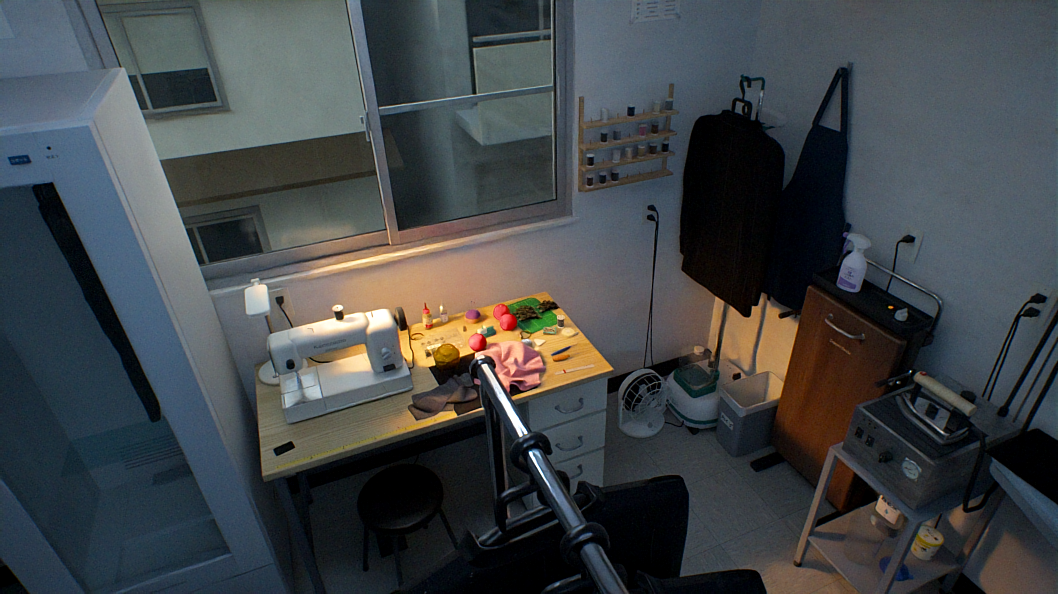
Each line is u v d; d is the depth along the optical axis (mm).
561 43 2302
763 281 2474
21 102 1460
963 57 1861
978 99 1850
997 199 1867
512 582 829
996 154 1839
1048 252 1774
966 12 1824
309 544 2371
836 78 2244
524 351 2344
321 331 2047
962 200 1964
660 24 2399
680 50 2489
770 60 2557
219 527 1962
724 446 2964
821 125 2366
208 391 1772
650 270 3019
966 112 1890
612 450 2991
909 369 2135
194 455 1793
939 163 2004
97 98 1475
